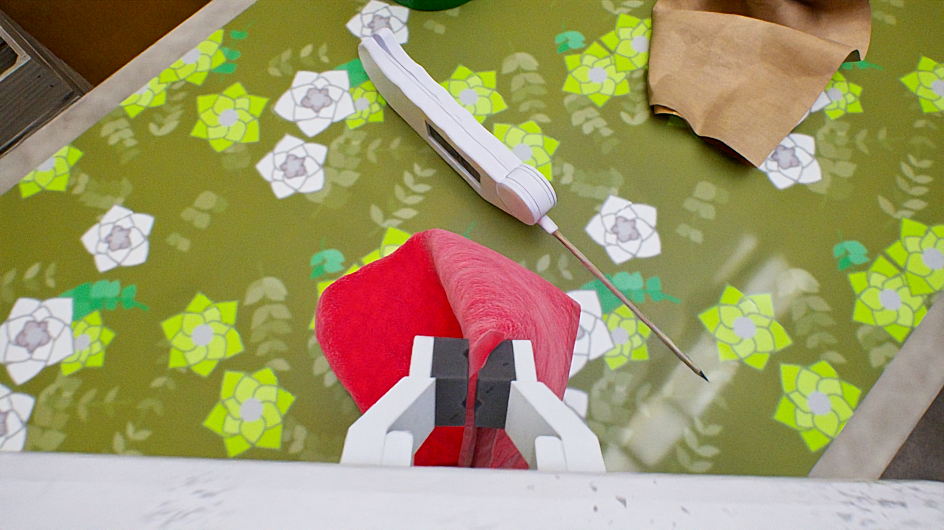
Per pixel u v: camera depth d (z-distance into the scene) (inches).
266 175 12.51
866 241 11.65
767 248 11.66
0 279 11.88
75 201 12.43
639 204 12.05
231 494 3.29
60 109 32.56
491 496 3.39
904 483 3.71
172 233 12.12
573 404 10.75
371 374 10.45
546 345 6.85
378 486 3.41
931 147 12.32
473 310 5.89
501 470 3.64
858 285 11.36
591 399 10.78
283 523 3.15
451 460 10.33
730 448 10.42
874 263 11.50
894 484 3.69
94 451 10.70
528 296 7.50
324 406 10.86
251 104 13.12
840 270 11.47
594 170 12.34
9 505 3.14
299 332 11.34
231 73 13.42
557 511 3.33
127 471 3.40
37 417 10.93
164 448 10.68
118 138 12.92
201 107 13.13
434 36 13.61
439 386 4.85
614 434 10.56
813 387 10.74
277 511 3.22
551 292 10.29
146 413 10.90
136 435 10.77
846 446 10.51
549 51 13.38
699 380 10.84
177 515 3.15
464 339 5.31
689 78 12.42
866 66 13.03
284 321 11.42
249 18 13.94
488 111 12.89
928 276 11.38
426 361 4.96
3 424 10.90
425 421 4.88
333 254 11.87
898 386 10.83
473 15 13.79
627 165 12.36
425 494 3.37
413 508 3.29
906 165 12.19
